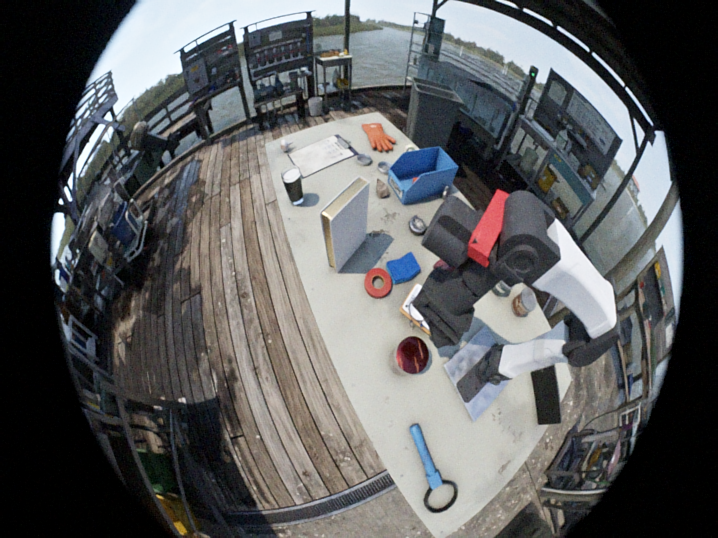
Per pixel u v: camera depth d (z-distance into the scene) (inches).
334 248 21.54
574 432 30.03
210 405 38.32
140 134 70.17
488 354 20.40
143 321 44.00
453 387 19.41
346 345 21.50
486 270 8.54
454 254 8.94
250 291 57.89
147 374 34.62
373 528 25.62
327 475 34.56
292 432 39.73
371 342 21.84
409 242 28.69
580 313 5.94
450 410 18.08
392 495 32.04
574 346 7.01
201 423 34.36
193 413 35.09
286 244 67.20
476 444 15.63
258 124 111.82
